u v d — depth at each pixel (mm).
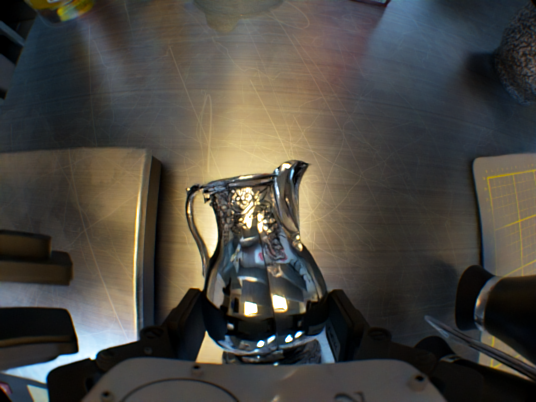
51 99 189
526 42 157
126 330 131
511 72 188
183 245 179
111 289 133
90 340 128
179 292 175
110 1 205
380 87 201
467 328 147
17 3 1195
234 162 188
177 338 98
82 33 199
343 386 56
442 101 203
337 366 67
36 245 63
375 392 52
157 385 54
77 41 197
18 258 56
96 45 197
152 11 203
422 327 178
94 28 200
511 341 96
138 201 141
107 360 74
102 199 139
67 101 189
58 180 139
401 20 214
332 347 121
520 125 208
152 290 165
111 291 133
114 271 135
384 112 198
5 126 184
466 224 190
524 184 195
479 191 191
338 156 192
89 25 200
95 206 139
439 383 66
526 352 86
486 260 184
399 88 202
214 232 181
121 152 143
